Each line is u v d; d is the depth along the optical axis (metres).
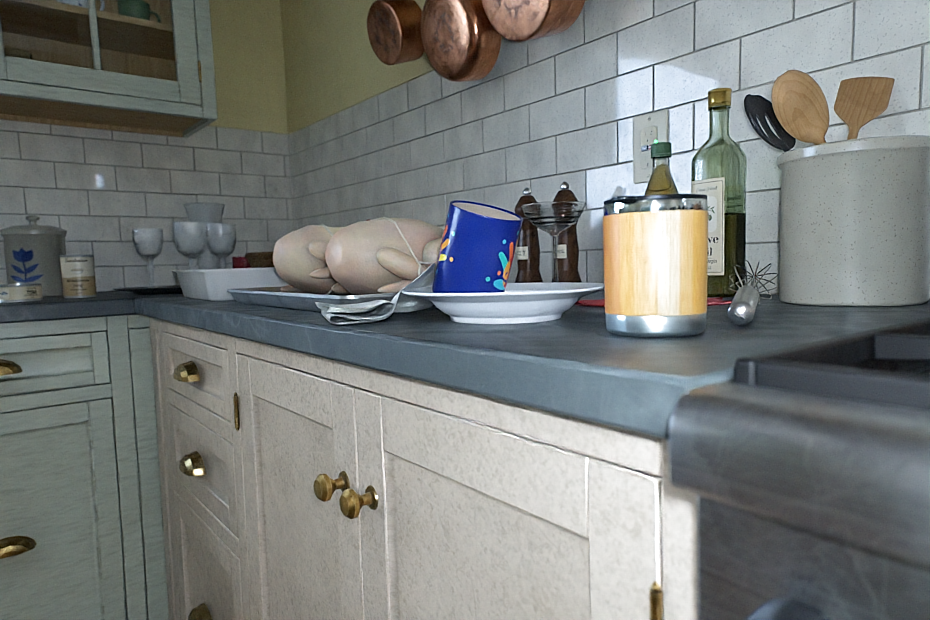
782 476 0.255
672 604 0.372
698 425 0.284
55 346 1.372
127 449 1.466
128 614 1.487
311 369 0.754
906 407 0.265
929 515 0.217
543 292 0.570
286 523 0.881
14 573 1.358
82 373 1.405
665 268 0.468
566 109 1.229
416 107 1.631
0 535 1.340
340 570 0.731
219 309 0.959
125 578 1.479
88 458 1.427
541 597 0.475
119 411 1.452
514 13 1.148
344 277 0.872
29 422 1.352
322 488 0.678
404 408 0.594
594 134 1.179
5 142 1.789
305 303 0.862
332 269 0.878
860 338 0.392
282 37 2.250
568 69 1.218
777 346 0.421
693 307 0.476
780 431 0.258
